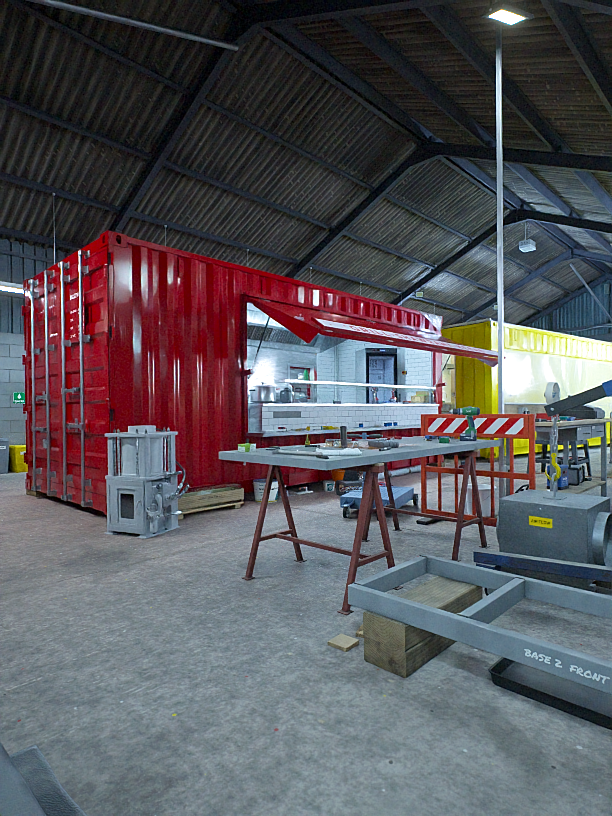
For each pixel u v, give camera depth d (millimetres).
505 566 2601
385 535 2749
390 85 7926
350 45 6978
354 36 6718
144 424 4735
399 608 1922
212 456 5311
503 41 5624
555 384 5229
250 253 11537
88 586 2917
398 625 1904
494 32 5530
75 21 6159
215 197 9597
